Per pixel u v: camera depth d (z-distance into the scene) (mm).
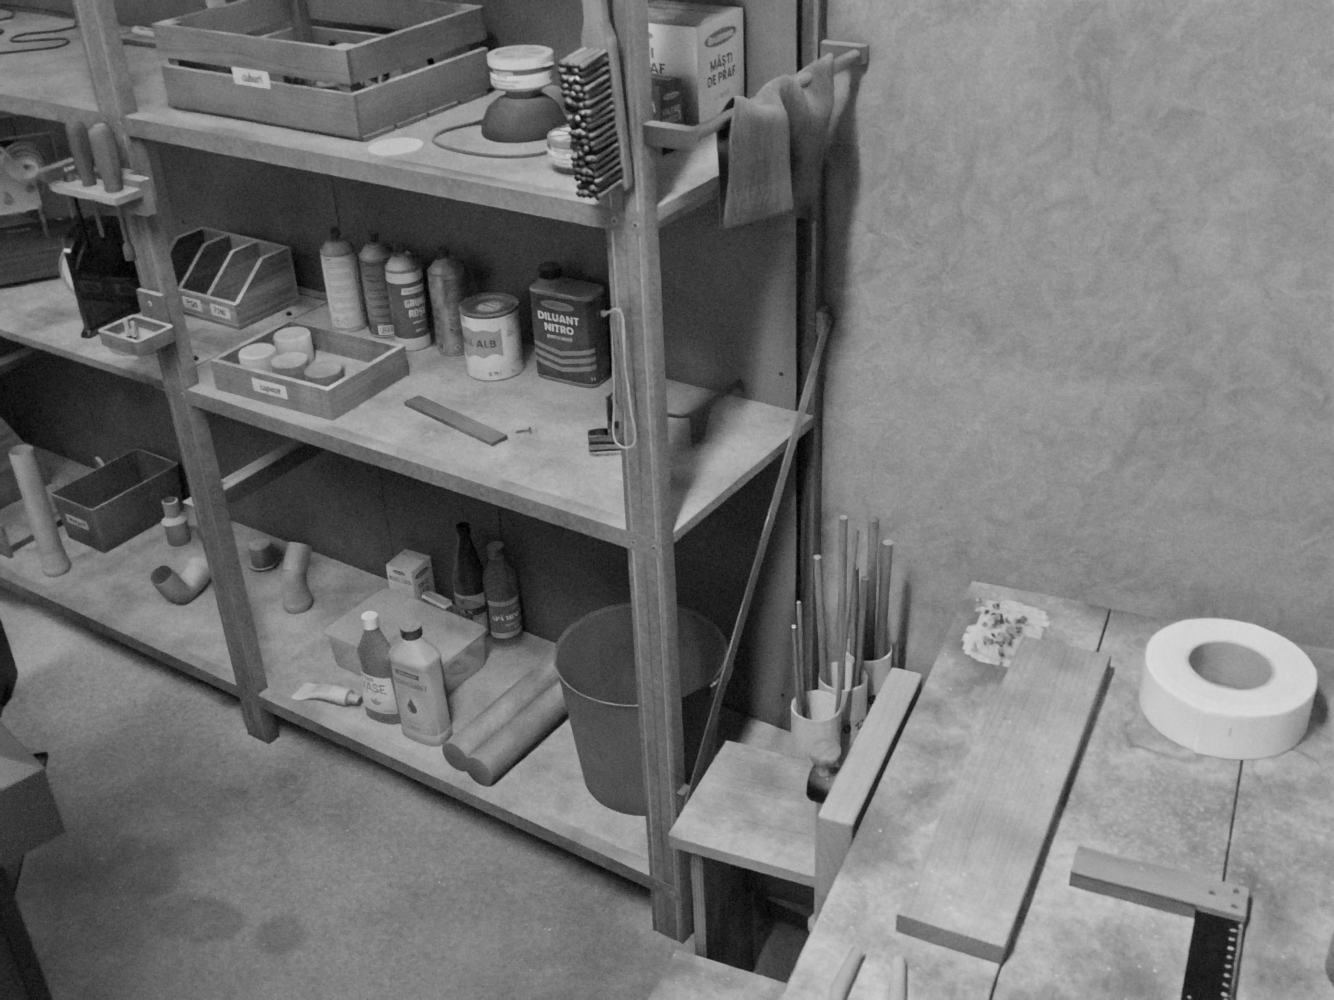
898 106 1985
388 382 2418
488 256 2506
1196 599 2064
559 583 2786
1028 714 1411
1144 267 1891
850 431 2275
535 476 2139
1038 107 1876
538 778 2534
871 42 1966
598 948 2354
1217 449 1946
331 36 2369
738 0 2017
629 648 2557
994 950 1172
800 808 1979
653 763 2190
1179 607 2085
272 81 2087
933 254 2056
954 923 1188
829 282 2174
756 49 2035
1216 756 1377
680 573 2587
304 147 2034
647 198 1734
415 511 2939
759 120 1730
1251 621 2031
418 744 2627
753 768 2053
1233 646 1446
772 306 2215
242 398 2408
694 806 1991
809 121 1844
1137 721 1429
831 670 2294
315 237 2739
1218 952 1167
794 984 1170
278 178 2724
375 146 2012
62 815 2684
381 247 2532
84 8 2156
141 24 2749
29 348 3251
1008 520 2183
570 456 2188
